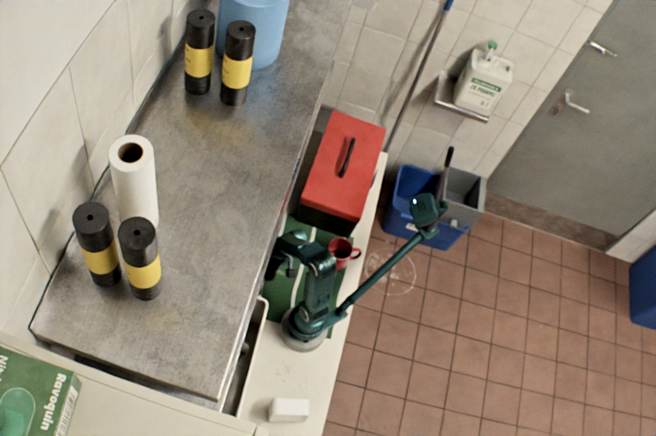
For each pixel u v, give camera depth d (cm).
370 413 267.6
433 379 282.6
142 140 94.5
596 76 240.2
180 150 122.3
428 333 294.9
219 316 106.0
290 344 179.7
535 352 301.7
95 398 79.6
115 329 100.3
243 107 131.6
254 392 173.5
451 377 285.0
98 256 92.6
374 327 290.5
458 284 313.2
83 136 96.8
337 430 260.4
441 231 304.4
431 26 242.2
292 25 148.9
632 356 312.8
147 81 122.1
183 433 80.1
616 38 220.8
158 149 121.3
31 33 66.8
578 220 326.5
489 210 339.0
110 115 106.6
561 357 303.2
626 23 213.3
